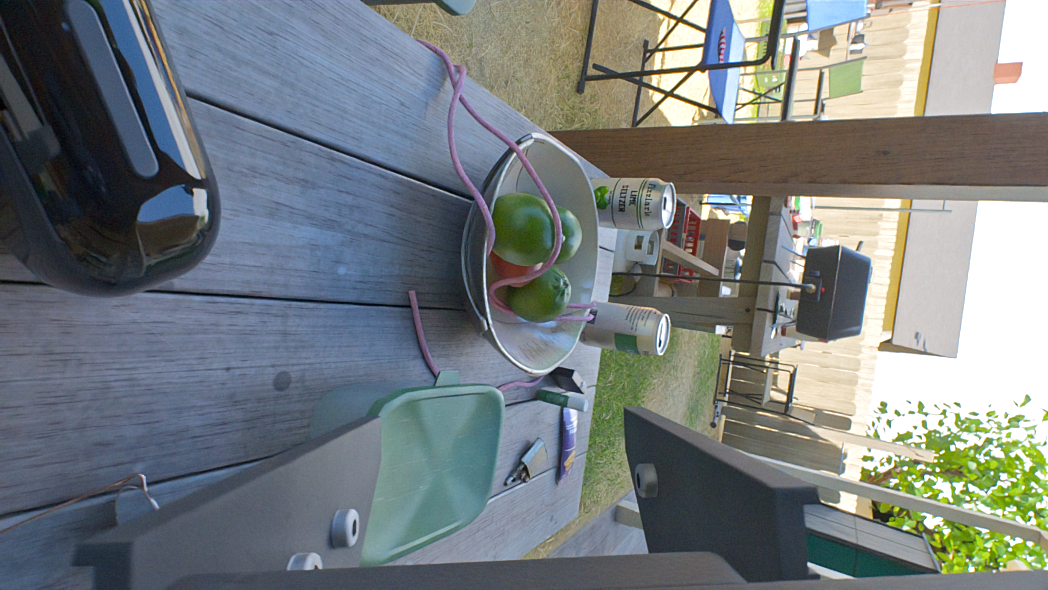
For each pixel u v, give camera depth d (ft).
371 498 0.368
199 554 0.169
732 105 7.110
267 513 0.216
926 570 13.274
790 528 0.170
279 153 1.096
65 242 0.623
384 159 1.342
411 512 1.253
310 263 1.193
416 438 1.235
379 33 1.278
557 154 1.722
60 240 0.621
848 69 11.507
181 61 0.919
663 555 0.165
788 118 6.846
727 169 2.560
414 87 1.399
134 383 0.919
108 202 0.622
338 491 0.301
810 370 17.614
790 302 7.739
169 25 0.896
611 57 7.094
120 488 0.924
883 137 2.249
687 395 13.713
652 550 0.330
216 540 0.179
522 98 5.405
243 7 0.997
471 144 1.635
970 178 2.096
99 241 0.633
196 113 0.950
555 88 5.942
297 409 1.212
